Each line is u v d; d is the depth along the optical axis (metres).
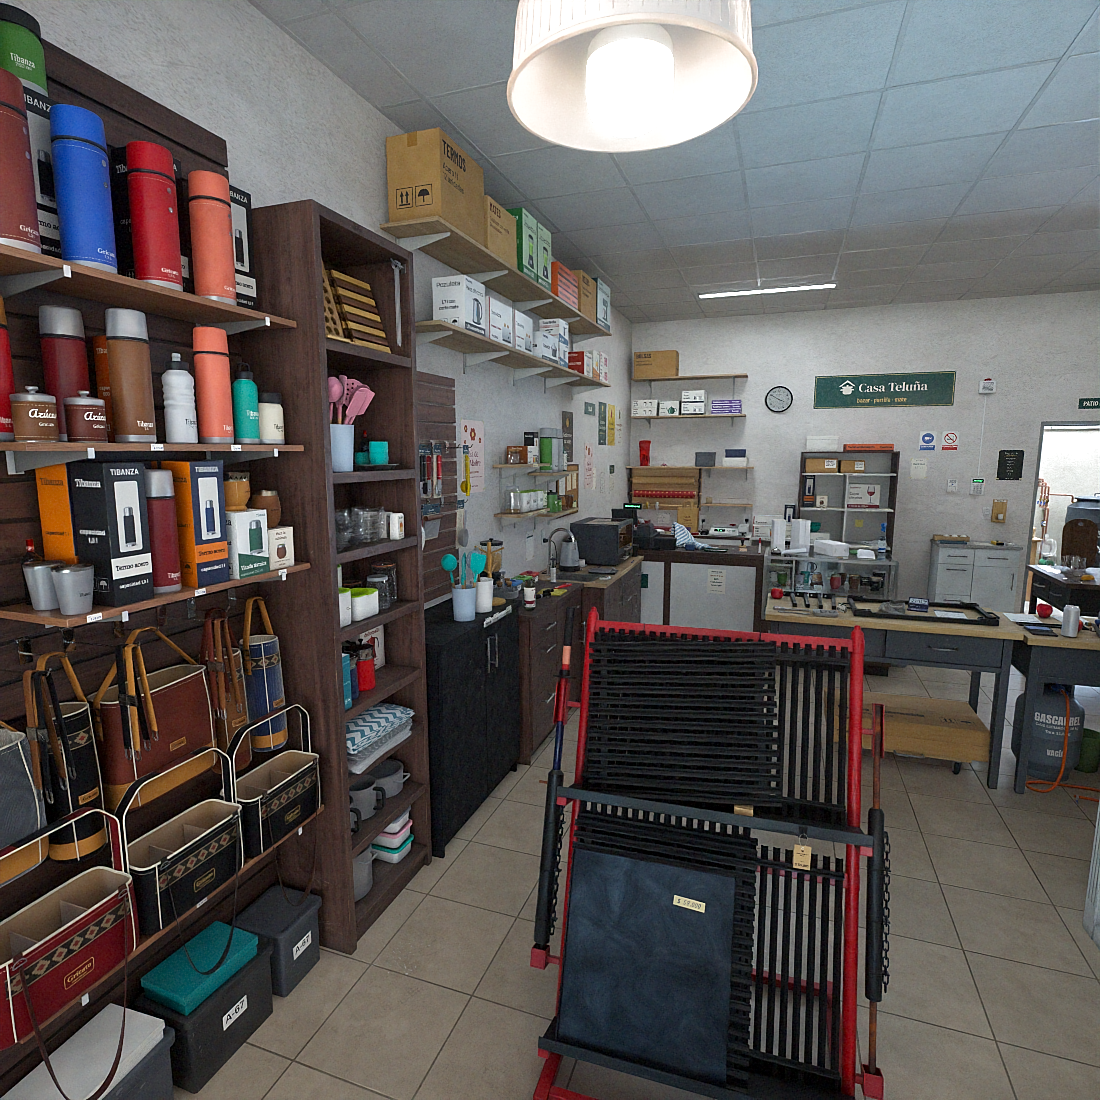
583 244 4.686
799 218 4.176
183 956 1.979
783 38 2.355
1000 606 6.369
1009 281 5.757
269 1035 2.063
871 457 6.901
